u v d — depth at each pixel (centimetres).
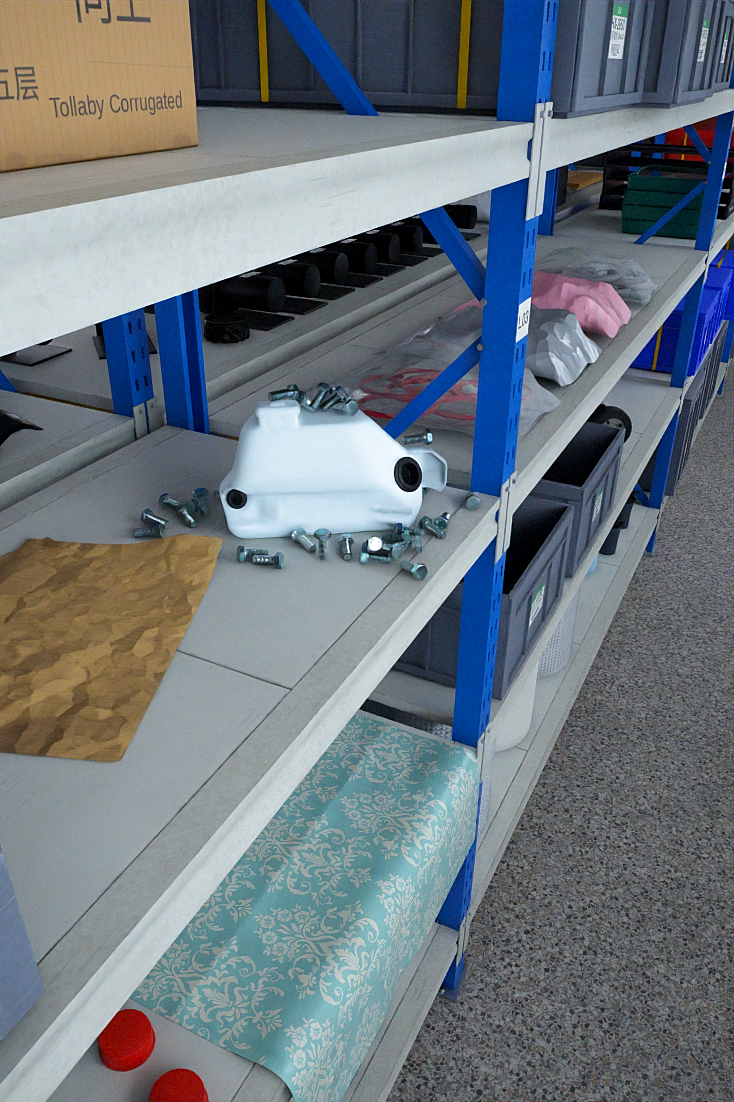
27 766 77.3
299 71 119.7
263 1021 105.7
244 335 191.1
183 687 87.2
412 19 109.3
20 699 85.0
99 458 146.1
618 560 302.0
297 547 112.1
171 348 140.8
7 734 80.7
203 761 78.1
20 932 53.9
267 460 108.3
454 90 111.5
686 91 141.0
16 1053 54.7
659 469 329.5
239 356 182.1
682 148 364.5
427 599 107.7
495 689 158.0
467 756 146.5
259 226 57.8
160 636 94.5
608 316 194.5
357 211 68.4
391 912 121.4
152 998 108.6
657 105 137.2
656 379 320.7
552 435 145.7
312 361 179.6
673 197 302.5
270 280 197.6
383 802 137.9
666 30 131.1
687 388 327.0
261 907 120.5
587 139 125.1
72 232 42.8
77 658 90.8
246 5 118.9
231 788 75.2
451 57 109.9
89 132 59.6
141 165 58.2
